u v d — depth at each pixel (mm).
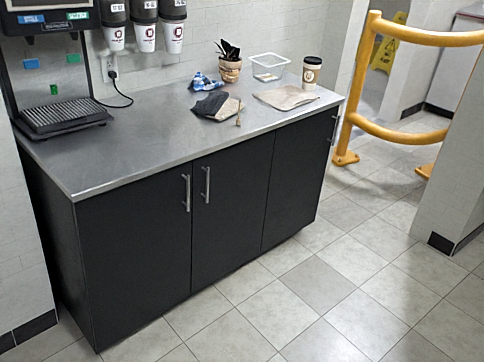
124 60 1916
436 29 3722
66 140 1606
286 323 2110
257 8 2290
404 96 3926
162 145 1632
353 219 2813
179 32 1850
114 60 1868
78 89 1729
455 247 2559
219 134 1738
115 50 1714
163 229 1723
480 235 2786
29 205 1659
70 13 1436
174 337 2004
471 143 2293
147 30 1752
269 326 2088
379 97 4512
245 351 1972
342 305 2229
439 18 3665
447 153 2401
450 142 2369
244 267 2387
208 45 2183
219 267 2127
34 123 1559
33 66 1527
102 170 1466
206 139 1696
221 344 1991
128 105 1873
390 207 2952
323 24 2710
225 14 2168
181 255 1879
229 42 2265
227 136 1729
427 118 4162
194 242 1898
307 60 2106
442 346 2093
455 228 2513
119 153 1562
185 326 2054
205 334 2027
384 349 2046
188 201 1679
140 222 1620
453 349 2087
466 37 2609
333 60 2755
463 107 2264
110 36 1677
